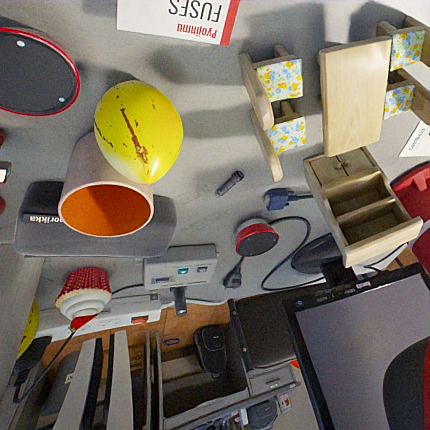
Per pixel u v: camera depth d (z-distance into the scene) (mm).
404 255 3312
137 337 2285
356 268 808
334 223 368
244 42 286
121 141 207
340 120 318
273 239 469
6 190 280
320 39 315
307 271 664
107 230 275
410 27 314
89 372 104
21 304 302
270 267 613
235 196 427
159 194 369
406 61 327
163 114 228
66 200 248
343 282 606
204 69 287
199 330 2573
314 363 450
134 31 216
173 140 233
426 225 535
